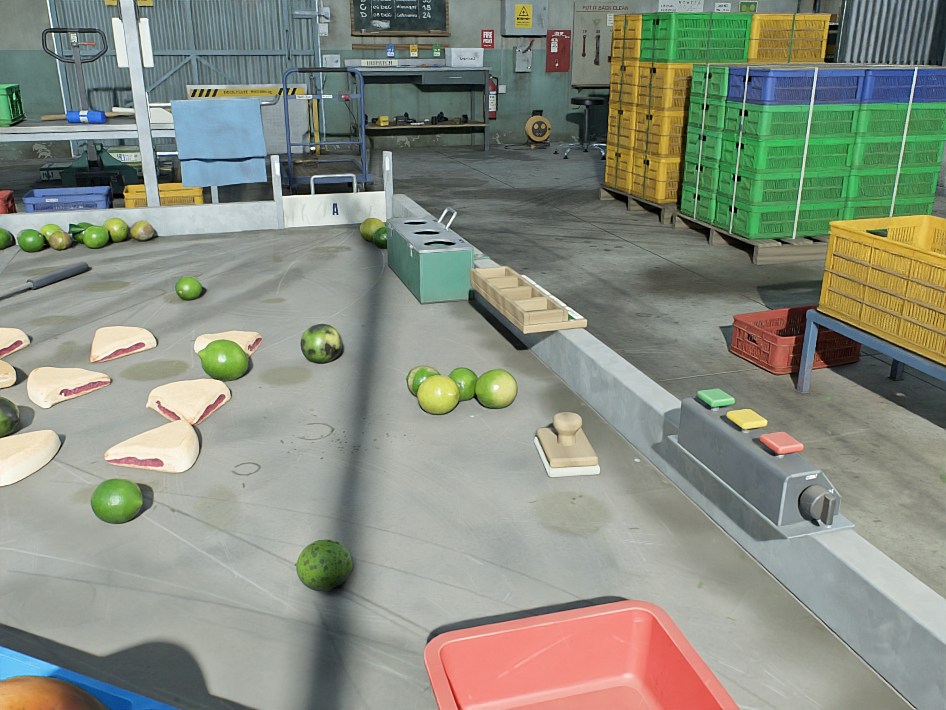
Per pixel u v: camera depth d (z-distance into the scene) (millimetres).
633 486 940
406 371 1263
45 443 986
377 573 787
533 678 631
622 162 6161
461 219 5871
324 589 748
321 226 2230
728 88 4809
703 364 3272
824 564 710
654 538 843
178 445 973
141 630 710
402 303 1586
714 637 704
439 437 1055
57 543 832
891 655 646
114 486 851
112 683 652
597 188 7095
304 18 8905
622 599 751
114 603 744
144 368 1271
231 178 2176
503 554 816
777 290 4236
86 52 8376
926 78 4687
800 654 685
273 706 630
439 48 9416
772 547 778
